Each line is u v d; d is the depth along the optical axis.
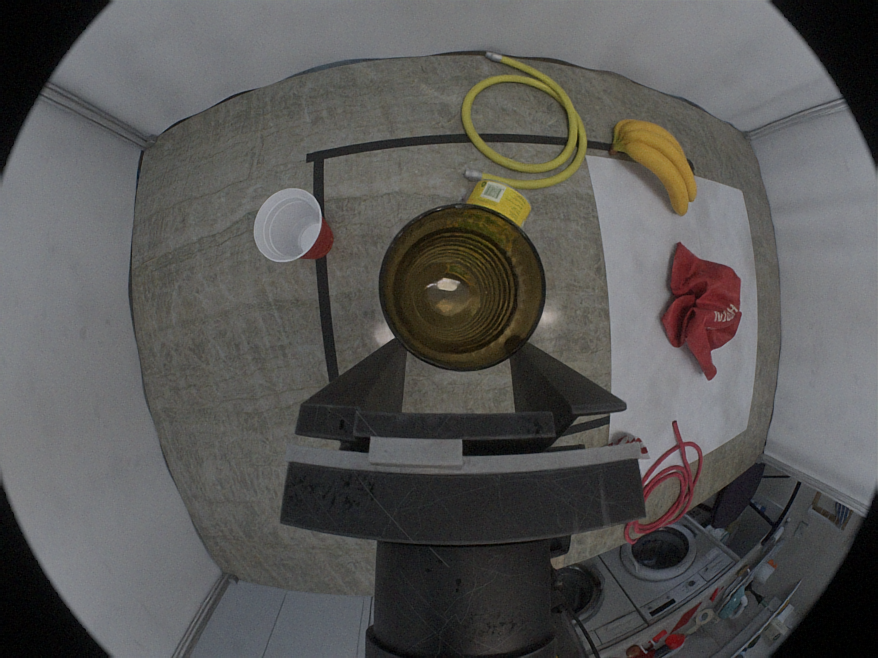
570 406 0.084
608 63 0.373
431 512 0.067
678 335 0.448
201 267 0.385
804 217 0.335
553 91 0.387
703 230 0.440
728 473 0.509
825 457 0.257
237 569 0.434
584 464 0.073
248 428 0.412
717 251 0.446
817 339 0.348
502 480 0.072
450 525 0.065
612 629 0.707
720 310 0.368
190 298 0.388
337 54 0.351
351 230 0.400
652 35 0.257
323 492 0.070
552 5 0.248
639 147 0.345
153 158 0.351
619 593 0.901
